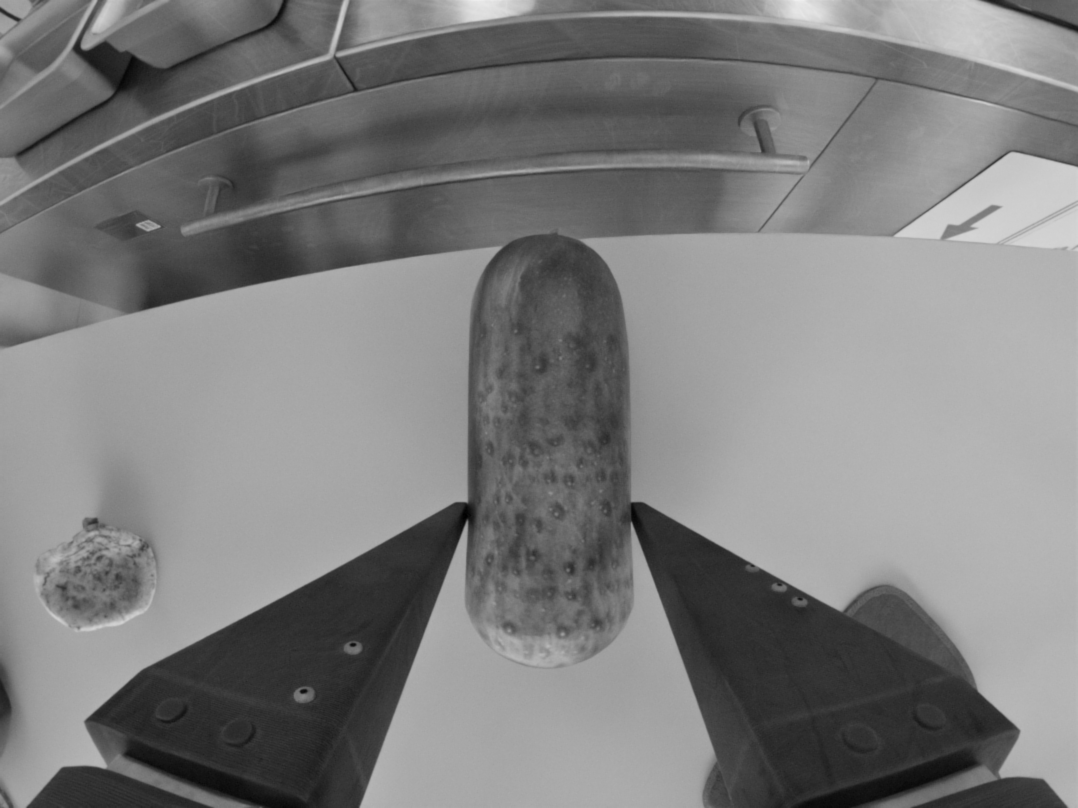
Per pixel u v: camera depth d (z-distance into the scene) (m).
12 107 0.212
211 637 0.059
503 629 0.112
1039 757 0.118
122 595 0.165
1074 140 0.222
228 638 0.059
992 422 0.147
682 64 0.250
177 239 0.433
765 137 0.290
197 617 0.174
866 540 0.150
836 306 0.162
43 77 0.192
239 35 0.239
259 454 0.180
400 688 0.068
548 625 0.109
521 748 0.153
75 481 0.192
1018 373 0.148
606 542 0.119
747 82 0.260
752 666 0.056
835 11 0.198
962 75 0.203
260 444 0.180
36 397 0.205
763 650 0.060
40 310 0.834
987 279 0.155
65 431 0.198
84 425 0.196
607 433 0.123
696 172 0.383
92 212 0.335
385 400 0.176
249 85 0.238
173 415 0.188
